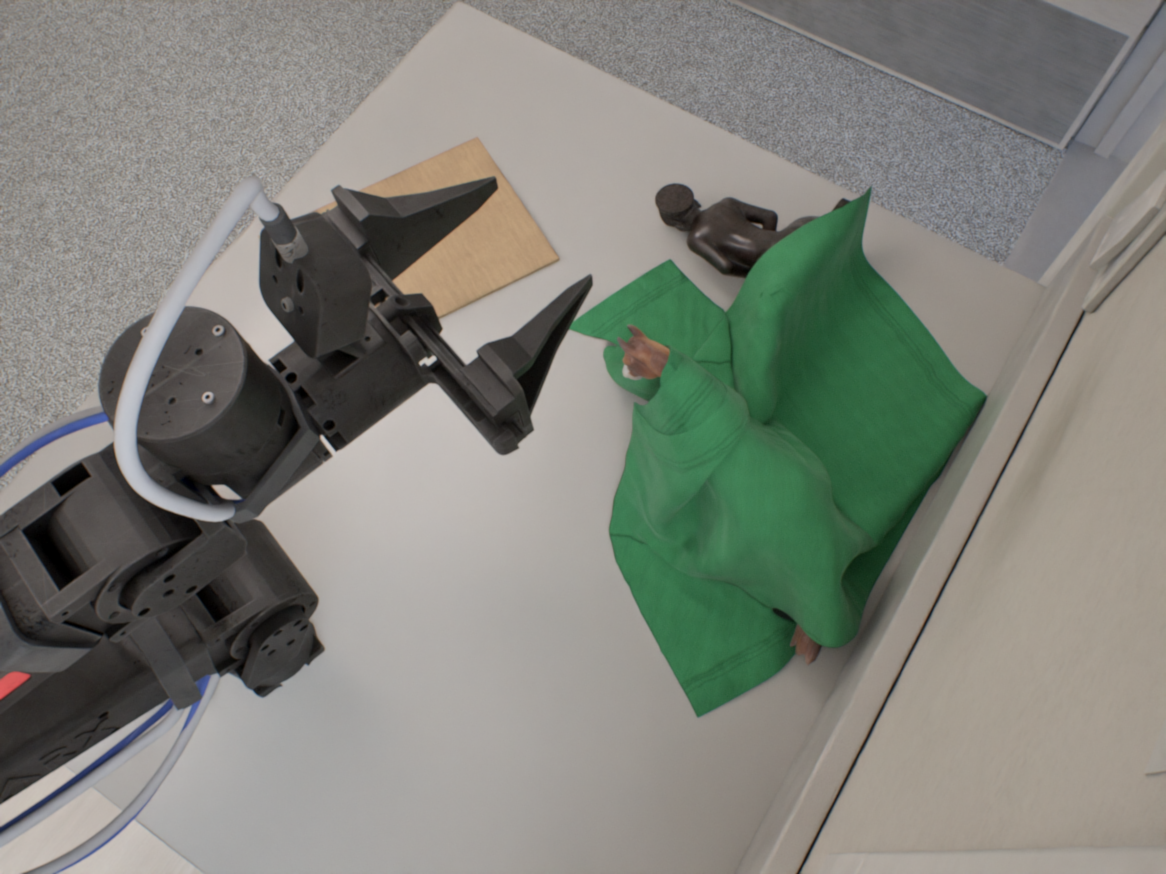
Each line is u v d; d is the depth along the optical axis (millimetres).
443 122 874
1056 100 1881
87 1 2149
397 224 507
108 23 2124
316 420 462
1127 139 1919
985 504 636
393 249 522
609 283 807
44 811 544
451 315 796
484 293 800
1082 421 505
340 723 670
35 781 537
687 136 867
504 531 723
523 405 468
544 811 647
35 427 1746
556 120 874
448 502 732
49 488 445
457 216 529
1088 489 422
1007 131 1998
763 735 666
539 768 658
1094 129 1942
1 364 1797
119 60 2082
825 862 413
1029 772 305
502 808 648
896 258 816
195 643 554
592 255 818
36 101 2039
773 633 674
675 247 821
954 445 734
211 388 396
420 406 764
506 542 720
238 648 582
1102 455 431
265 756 662
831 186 845
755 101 2031
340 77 2061
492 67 899
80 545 438
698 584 699
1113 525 362
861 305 794
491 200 836
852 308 792
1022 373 662
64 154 1985
